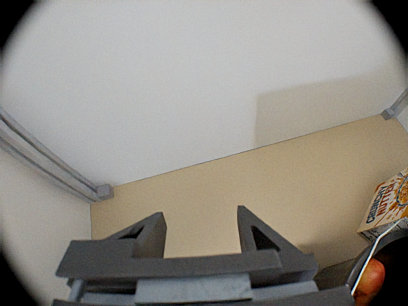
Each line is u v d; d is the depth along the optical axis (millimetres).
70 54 256
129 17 242
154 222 110
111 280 69
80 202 543
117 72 305
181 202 599
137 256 79
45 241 357
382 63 472
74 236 465
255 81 412
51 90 291
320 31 341
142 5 235
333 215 566
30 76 259
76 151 433
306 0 282
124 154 497
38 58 243
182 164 634
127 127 418
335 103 585
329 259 504
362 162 653
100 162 496
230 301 61
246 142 632
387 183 548
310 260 87
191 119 457
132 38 268
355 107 648
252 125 556
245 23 295
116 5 225
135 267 69
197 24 278
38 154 357
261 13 287
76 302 58
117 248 76
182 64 329
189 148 563
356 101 613
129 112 385
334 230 543
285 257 91
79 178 503
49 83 280
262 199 598
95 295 68
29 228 324
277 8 285
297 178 630
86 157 462
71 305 57
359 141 698
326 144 694
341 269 347
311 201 590
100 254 74
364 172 633
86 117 362
